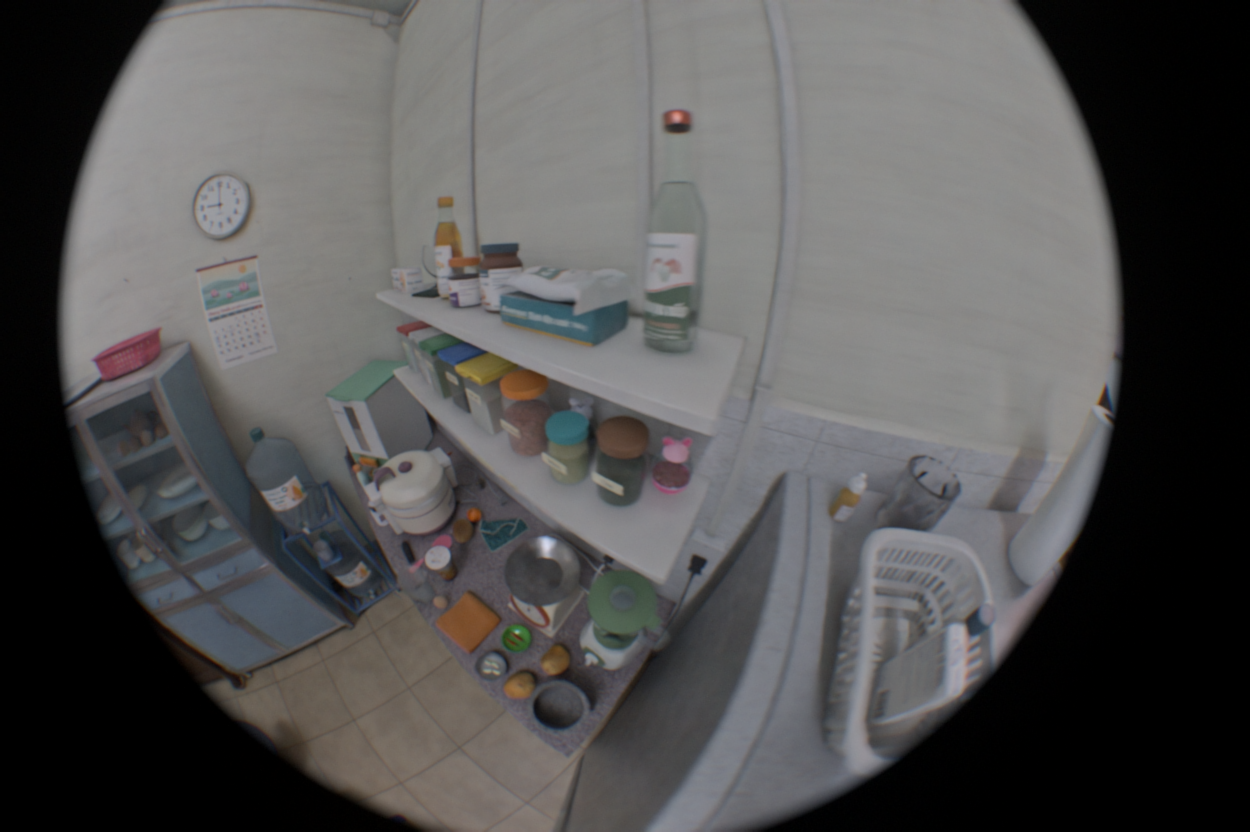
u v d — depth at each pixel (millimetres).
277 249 767
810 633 118
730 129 313
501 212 640
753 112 287
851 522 216
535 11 422
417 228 988
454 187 751
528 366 319
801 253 305
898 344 243
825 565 179
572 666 430
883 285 245
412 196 969
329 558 707
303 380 934
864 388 281
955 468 175
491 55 534
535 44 451
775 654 112
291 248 821
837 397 308
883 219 227
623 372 273
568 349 331
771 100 267
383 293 754
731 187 338
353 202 1016
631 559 313
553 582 567
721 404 212
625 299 377
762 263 341
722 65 285
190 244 411
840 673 62
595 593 412
